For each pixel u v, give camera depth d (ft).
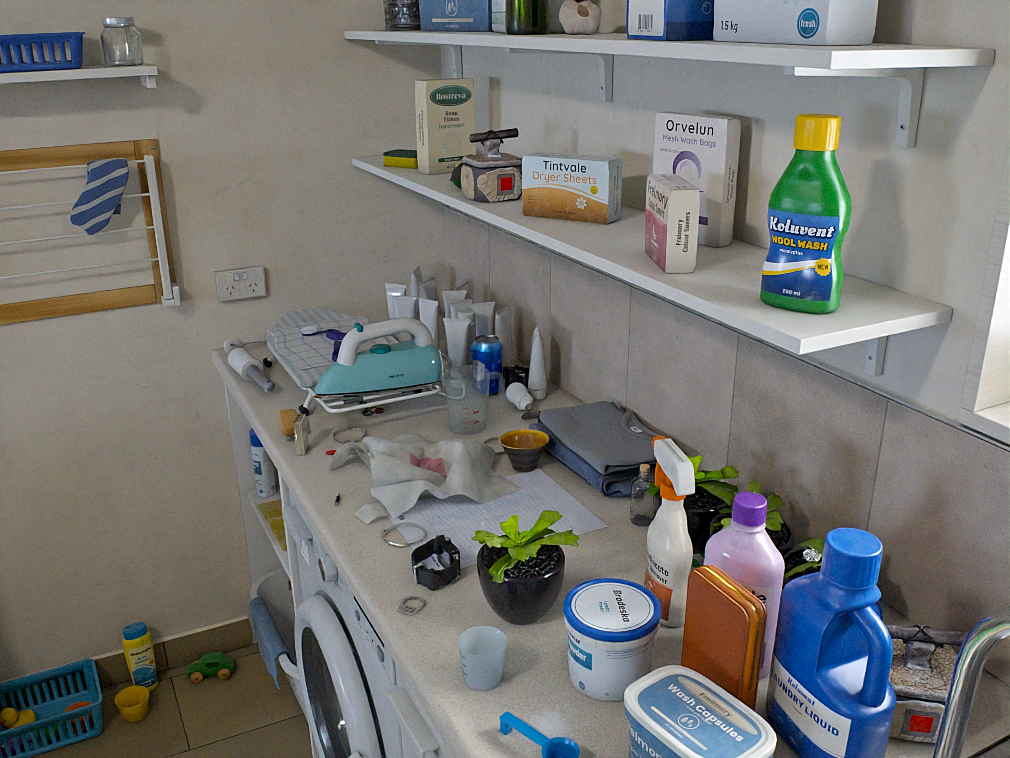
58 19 6.234
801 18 3.356
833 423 4.299
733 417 4.960
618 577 4.435
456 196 5.864
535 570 3.964
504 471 5.469
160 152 6.831
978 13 3.297
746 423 4.871
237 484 8.009
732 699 3.184
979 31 3.308
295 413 6.006
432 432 5.983
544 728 3.494
